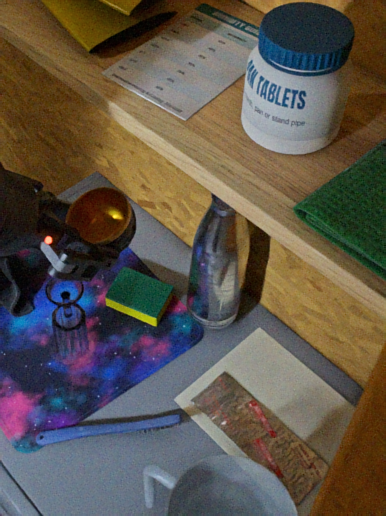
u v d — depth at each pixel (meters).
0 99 1.386
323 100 0.543
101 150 1.162
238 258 0.879
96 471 0.867
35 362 0.969
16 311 1.019
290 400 0.913
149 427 0.880
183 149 0.599
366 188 0.541
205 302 0.939
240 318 0.999
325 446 0.870
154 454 0.877
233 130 0.611
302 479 0.844
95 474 0.864
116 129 1.088
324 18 0.547
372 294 0.496
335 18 0.546
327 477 0.168
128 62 0.680
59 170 1.336
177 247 1.089
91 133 1.159
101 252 0.708
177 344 0.976
